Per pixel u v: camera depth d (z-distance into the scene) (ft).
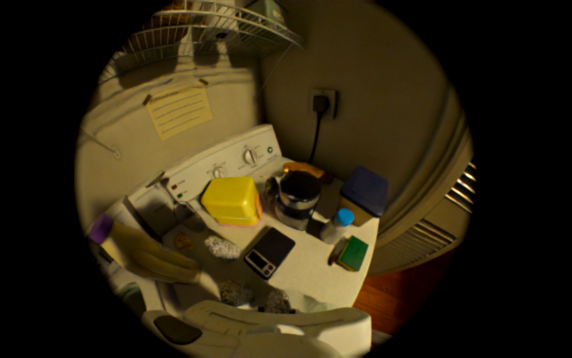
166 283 0.454
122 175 0.657
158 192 0.795
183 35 0.360
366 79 0.758
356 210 0.767
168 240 0.781
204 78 1.059
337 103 1.181
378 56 0.495
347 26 0.446
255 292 0.526
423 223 0.573
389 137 0.907
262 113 2.136
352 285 0.467
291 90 1.509
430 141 0.493
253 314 0.225
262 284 0.575
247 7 0.413
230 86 1.400
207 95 1.225
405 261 0.846
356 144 1.289
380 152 1.078
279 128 2.148
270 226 0.972
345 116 1.205
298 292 0.513
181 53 0.637
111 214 0.370
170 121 1.002
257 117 2.092
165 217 0.842
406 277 1.257
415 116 0.551
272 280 0.598
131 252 0.188
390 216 1.137
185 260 0.508
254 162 1.513
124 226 0.227
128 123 0.568
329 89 1.139
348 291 0.441
